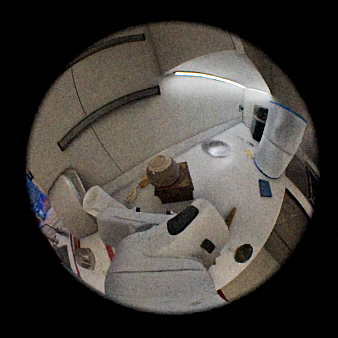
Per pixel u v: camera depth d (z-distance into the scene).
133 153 0.413
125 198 0.390
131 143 0.379
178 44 0.084
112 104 0.227
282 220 0.231
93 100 0.179
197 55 0.096
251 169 0.370
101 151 0.312
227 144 0.543
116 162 0.384
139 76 0.215
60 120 0.116
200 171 0.443
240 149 0.496
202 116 0.504
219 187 0.357
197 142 0.596
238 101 0.603
